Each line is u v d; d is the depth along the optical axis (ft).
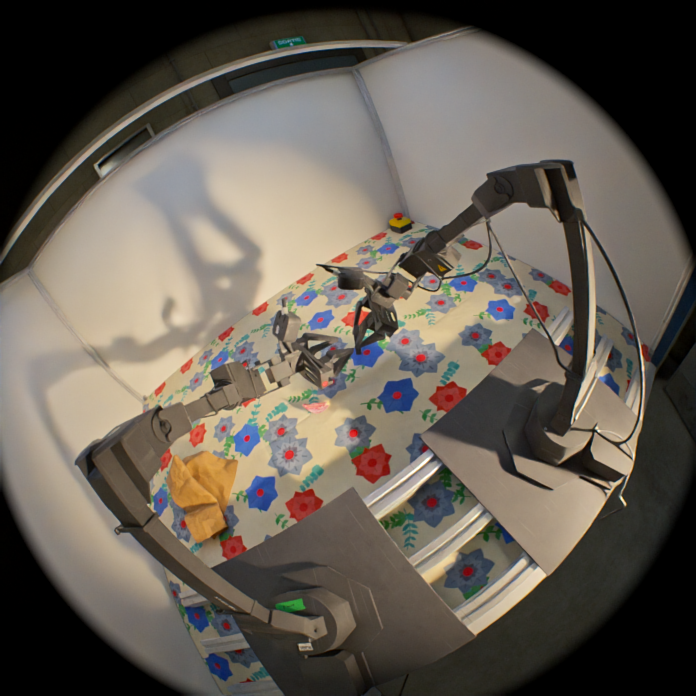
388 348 2.323
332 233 3.394
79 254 1.671
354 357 2.381
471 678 1.490
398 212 3.667
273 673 0.768
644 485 2.097
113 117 1.671
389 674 0.691
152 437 0.570
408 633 0.873
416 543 1.342
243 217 2.684
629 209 0.860
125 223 1.894
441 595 1.076
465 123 1.687
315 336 1.896
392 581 1.119
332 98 2.104
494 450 1.391
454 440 1.521
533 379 1.548
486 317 2.186
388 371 2.179
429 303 2.504
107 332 2.401
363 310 2.725
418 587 1.053
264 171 2.451
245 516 1.756
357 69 1.809
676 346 2.555
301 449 1.989
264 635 0.703
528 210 1.938
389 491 1.503
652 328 1.174
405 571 1.137
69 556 0.676
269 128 2.104
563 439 1.024
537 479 1.157
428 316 2.405
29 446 0.829
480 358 1.969
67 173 0.682
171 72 1.676
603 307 1.728
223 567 1.374
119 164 1.378
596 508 0.878
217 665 0.867
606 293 1.609
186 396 2.843
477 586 1.034
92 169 2.121
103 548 1.061
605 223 1.194
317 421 2.100
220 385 1.260
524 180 0.512
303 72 3.000
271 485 1.869
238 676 0.804
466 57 0.900
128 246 2.071
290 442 2.056
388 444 1.809
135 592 1.011
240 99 1.660
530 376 1.570
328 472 1.813
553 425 1.072
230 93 2.731
